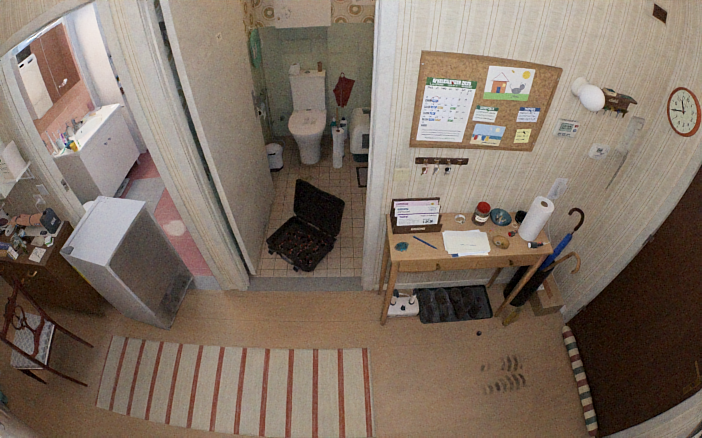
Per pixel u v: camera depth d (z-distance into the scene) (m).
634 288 1.403
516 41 1.022
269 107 3.339
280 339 2.062
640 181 1.366
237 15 1.679
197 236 1.824
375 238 1.866
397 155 1.441
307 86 3.018
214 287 2.315
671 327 1.061
